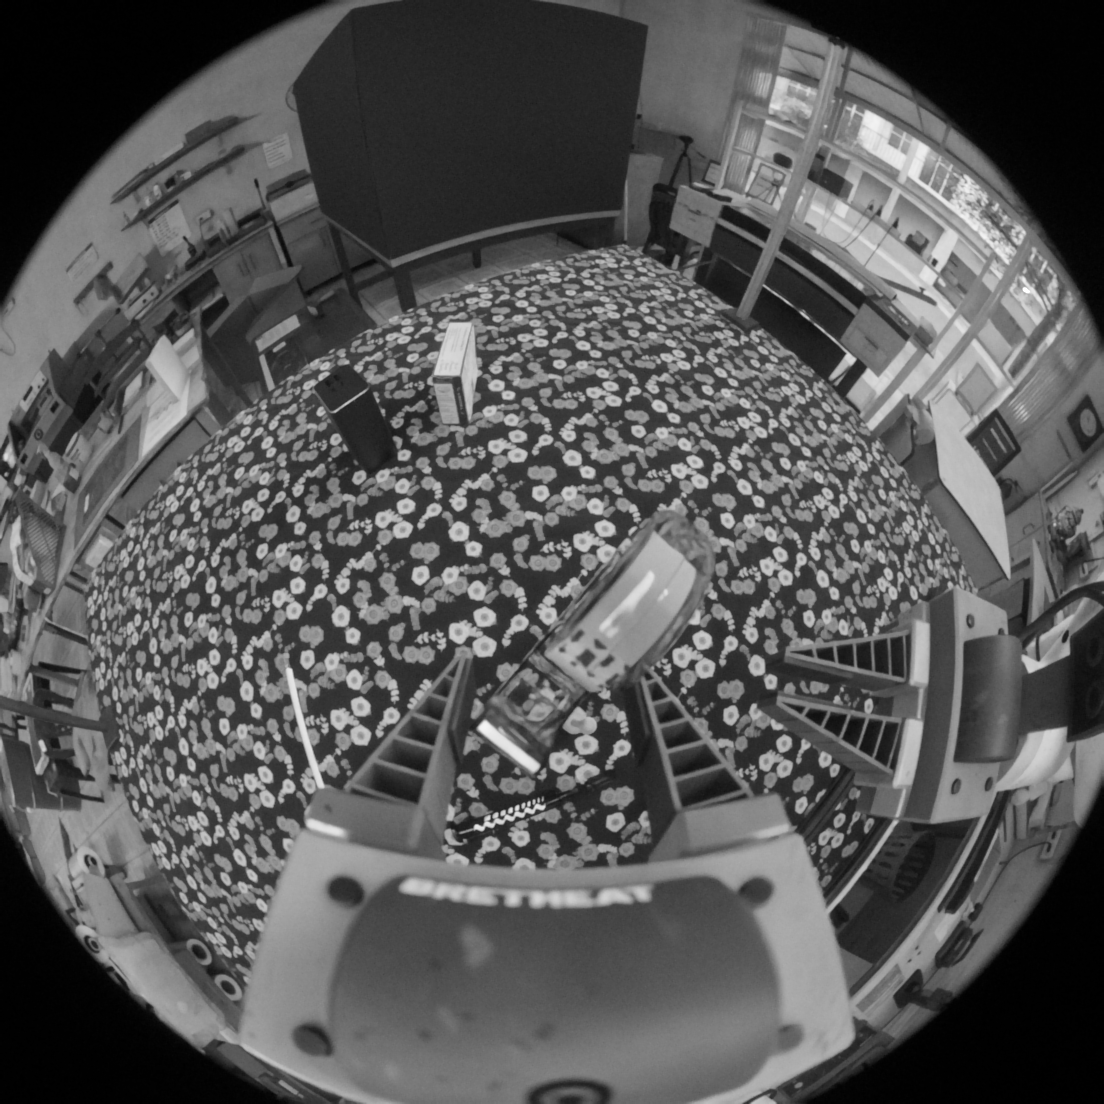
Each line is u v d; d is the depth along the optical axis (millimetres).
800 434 500
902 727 87
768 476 463
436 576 398
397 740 90
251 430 471
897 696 107
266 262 1610
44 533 455
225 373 1362
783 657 111
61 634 559
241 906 223
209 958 427
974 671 70
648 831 309
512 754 107
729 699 359
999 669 59
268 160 1059
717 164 1758
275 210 1340
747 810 65
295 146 1098
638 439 472
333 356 529
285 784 304
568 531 421
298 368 1072
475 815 312
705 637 383
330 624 373
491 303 580
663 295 619
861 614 396
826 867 273
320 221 1610
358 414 359
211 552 396
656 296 615
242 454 454
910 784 75
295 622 371
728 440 481
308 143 701
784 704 107
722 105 1218
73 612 1122
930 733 81
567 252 2295
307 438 463
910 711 95
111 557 381
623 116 638
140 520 410
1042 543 688
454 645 373
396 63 239
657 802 84
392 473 442
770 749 338
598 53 342
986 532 519
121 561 380
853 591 407
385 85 301
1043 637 125
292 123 868
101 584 361
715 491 449
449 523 420
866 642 107
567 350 532
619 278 635
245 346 1469
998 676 58
